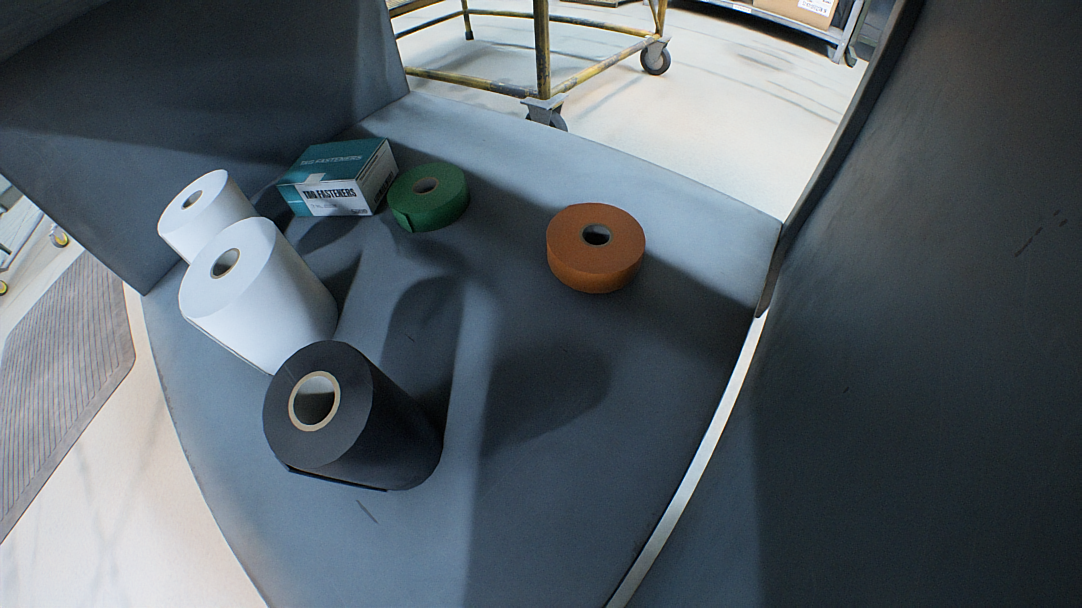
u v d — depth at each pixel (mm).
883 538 52
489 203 381
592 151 435
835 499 79
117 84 201
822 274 194
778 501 110
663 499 211
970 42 73
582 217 324
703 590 114
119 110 216
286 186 345
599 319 294
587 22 916
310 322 259
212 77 296
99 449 322
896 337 89
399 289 318
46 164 165
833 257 186
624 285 311
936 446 52
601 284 297
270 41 334
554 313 299
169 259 345
